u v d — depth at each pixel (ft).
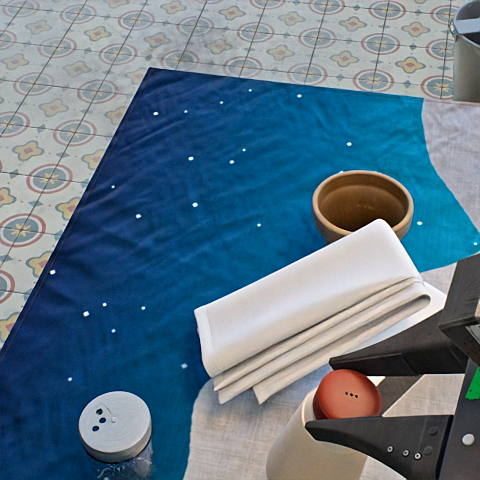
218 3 9.844
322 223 3.251
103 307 3.406
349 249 3.082
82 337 3.305
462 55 7.842
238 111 4.265
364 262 3.010
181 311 3.382
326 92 4.355
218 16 9.655
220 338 3.025
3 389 3.149
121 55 9.166
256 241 3.639
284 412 3.050
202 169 3.969
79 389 3.140
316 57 9.059
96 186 3.904
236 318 3.074
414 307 2.842
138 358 3.229
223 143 4.096
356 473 1.796
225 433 2.997
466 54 7.779
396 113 4.222
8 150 8.113
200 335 3.062
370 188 3.467
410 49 9.112
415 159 3.981
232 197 3.833
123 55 9.166
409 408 3.051
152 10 9.771
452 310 1.309
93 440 2.590
